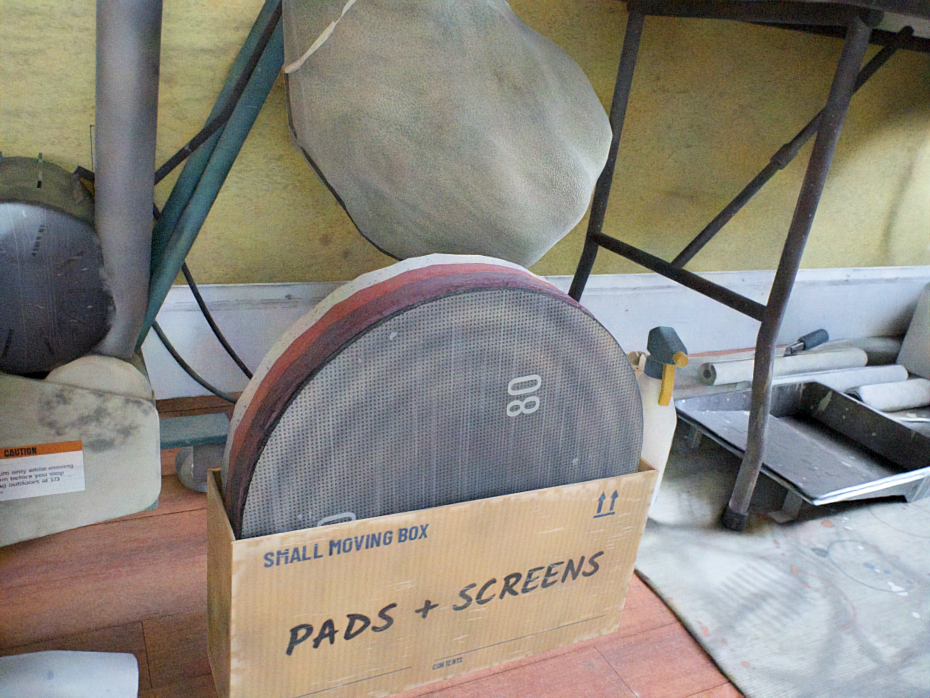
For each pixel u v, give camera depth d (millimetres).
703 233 1153
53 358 744
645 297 1585
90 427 781
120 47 631
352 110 658
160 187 1118
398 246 772
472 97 680
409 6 637
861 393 1469
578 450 736
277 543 607
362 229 761
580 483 733
